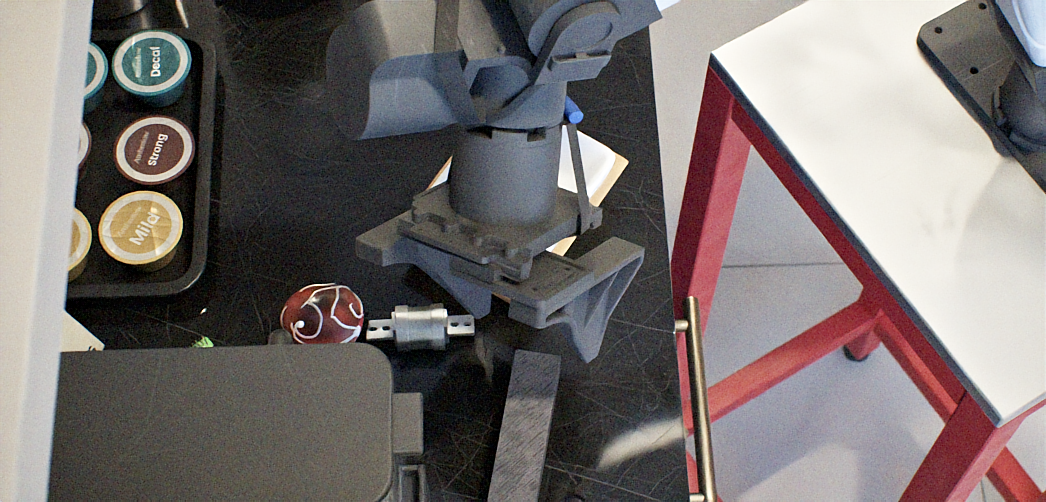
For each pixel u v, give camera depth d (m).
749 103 1.213
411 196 1.133
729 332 2.083
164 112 1.155
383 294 1.100
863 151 1.195
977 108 1.206
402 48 0.823
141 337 1.082
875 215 1.172
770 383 1.917
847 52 1.233
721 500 1.843
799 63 1.227
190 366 0.836
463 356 1.081
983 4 1.244
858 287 2.115
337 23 1.195
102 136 1.145
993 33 1.231
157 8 1.197
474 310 1.017
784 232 2.148
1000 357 1.125
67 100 0.574
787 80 1.220
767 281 2.116
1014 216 1.174
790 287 2.113
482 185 0.899
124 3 1.179
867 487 1.996
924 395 1.931
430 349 1.083
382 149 1.149
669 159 2.193
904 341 1.934
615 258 0.937
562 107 0.898
